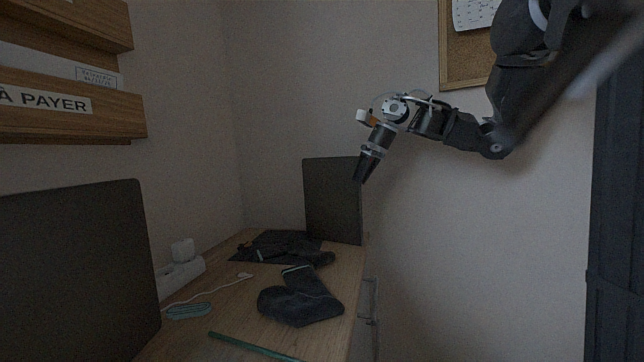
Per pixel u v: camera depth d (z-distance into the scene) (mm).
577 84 77
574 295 559
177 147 574
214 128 701
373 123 539
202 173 648
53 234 218
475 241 608
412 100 518
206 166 663
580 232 540
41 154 348
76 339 231
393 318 701
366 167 518
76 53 387
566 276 559
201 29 668
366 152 506
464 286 630
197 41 652
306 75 689
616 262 259
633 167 239
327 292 390
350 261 506
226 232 733
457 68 565
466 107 577
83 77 358
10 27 320
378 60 624
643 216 240
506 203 577
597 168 272
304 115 706
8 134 296
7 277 186
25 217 199
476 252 611
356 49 638
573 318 565
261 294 388
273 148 752
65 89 335
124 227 294
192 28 636
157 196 519
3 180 313
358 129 663
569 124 522
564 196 540
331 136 689
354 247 576
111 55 437
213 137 695
